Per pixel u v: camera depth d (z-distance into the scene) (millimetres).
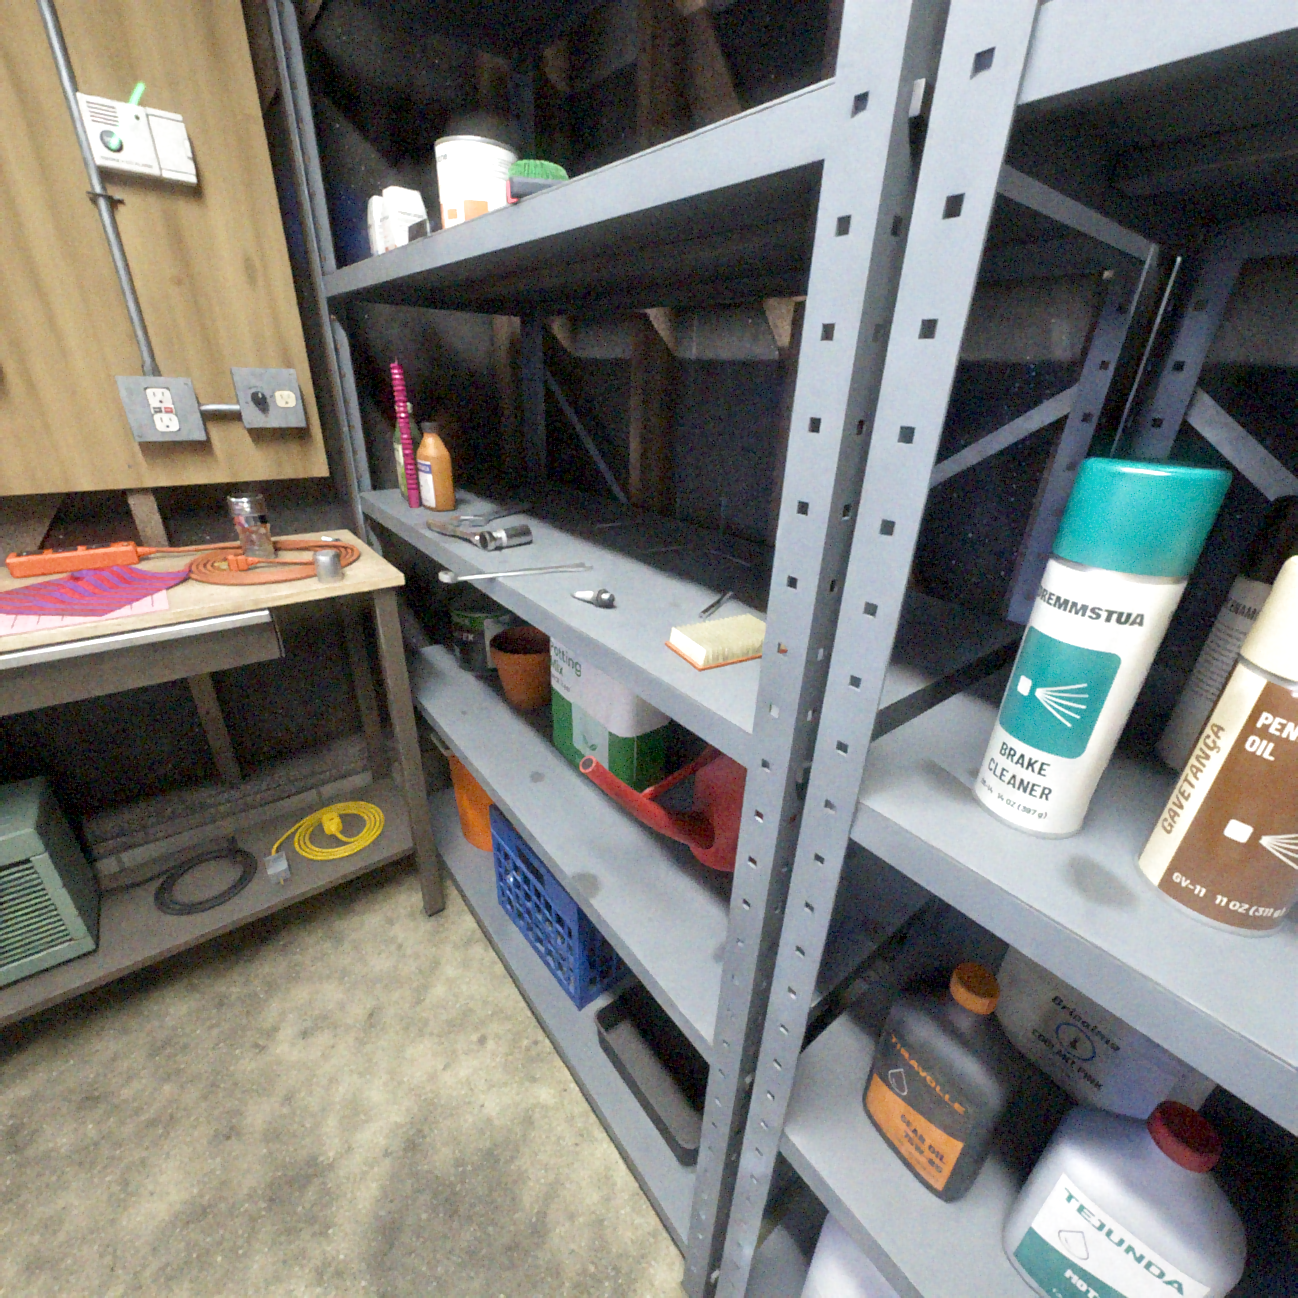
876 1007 691
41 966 1048
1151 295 562
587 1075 1032
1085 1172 419
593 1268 885
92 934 1093
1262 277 587
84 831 1288
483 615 1335
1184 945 307
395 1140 1022
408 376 1436
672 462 1324
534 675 1217
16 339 967
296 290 1249
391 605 1112
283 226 1201
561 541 987
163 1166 977
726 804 822
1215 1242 377
